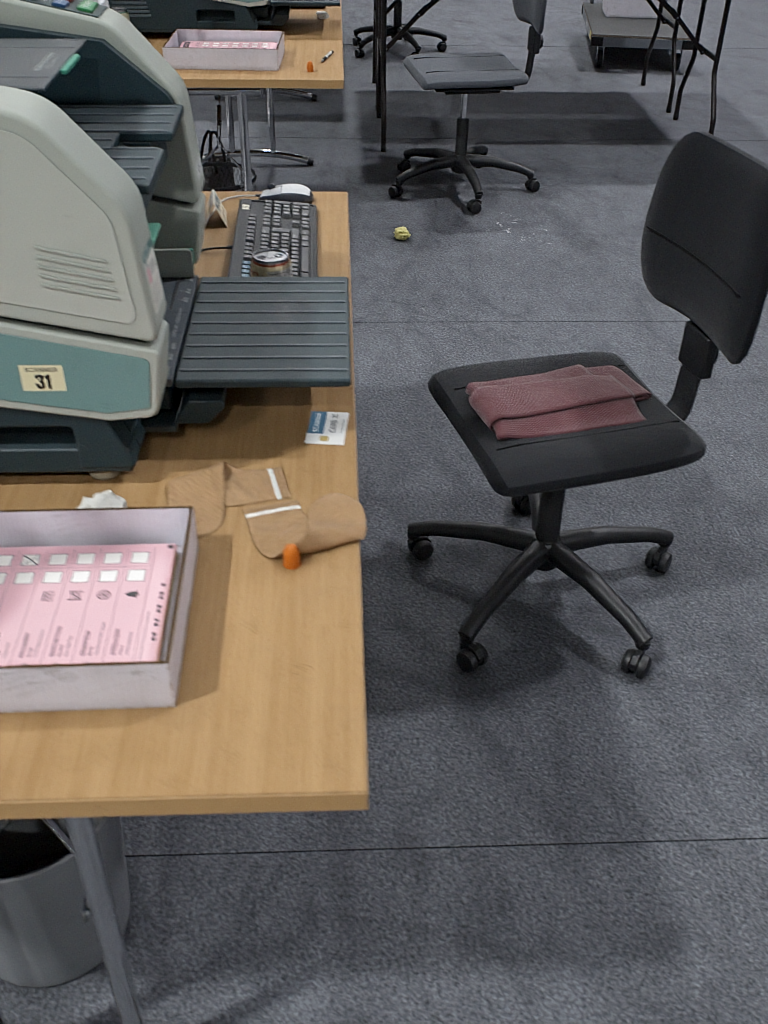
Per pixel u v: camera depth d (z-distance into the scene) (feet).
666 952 5.194
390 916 5.326
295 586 3.798
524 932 5.268
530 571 6.992
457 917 5.329
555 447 6.127
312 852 5.628
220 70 9.966
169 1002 4.938
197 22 10.863
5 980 4.992
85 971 5.025
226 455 4.498
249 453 4.515
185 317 4.818
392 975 5.068
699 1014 4.939
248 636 3.578
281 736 3.216
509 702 6.552
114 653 3.393
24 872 5.465
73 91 4.668
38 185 3.486
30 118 3.379
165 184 4.996
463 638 6.657
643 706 6.546
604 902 5.415
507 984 5.042
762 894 5.471
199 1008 4.917
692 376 6.672
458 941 5.221
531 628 7.115
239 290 5.087
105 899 3.865
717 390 9.874
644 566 7.688
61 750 3.155
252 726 3.247
